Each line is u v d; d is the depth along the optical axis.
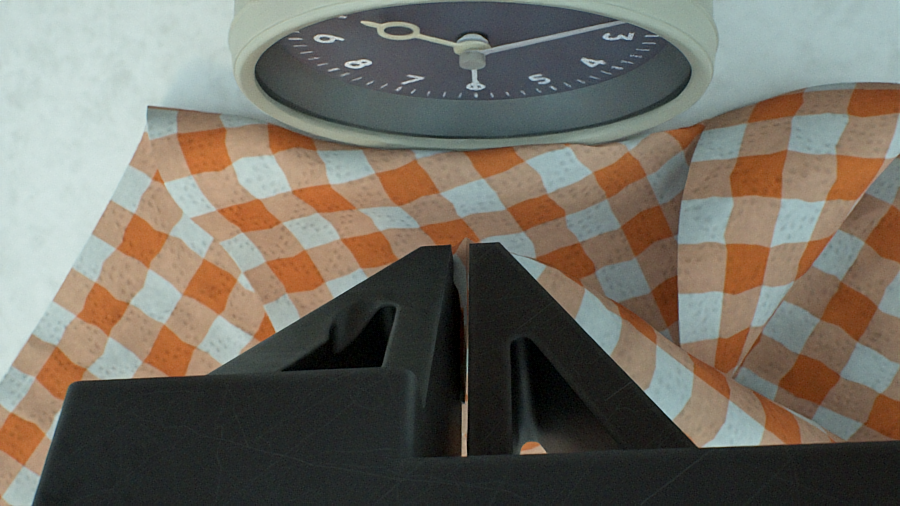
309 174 0.221
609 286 0.245
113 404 0.087
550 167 0.221
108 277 0.254
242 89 0.187
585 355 0.116
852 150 0.207
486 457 0.080
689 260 0.210
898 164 0.231
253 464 0.081
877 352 0.230
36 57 0.252
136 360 0.256
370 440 0.082
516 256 0.142
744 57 0.245
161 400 0.086
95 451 0.084
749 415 0.180
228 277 0.253
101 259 0.254
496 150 0.221
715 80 0.245
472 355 0.118
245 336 0.254
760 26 0.244
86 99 0.252
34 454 0.259
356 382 0.086
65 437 0.085
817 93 0.221
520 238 0.236
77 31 0.251
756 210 0.209
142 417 0.085
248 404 0.085
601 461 0.078
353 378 0.086
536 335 0.119
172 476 0.081
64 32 0.251
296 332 0.109
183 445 0.083
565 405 0.118
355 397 0.085
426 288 0.117
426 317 0.110
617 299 0.246
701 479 0.077
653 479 0.077
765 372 0.246
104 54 0.251
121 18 0.250
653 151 0.226
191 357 0.255
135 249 0.253
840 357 0.236
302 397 0.085
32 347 0.256
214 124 0.229
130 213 0.253
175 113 0.232
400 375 0.086
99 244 0.254
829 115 0.213
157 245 0.253
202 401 0.086
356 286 0.120
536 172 0.221
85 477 0.082
